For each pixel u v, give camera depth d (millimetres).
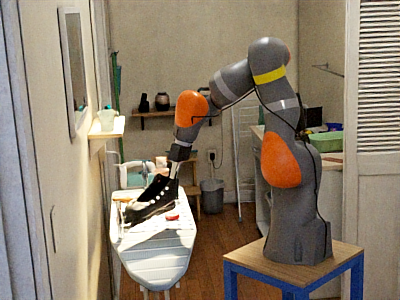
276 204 2273
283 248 2229
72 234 1961
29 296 1306
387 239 3316
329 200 3508
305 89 5054
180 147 2404
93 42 3227
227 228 4853
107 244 3288
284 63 2226
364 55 3062
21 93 1214
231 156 5366
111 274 3334
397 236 3318
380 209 3270
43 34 1649
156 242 2357
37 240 1283
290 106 2183
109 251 3299
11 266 1284
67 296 1767
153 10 4984
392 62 3084
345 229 3295
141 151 5269
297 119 2202
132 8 4962
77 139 2272
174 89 5165
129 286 3922
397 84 3102
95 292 2550
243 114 5283
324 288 3647
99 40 4157
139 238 2404
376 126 3168
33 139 1299
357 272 2341
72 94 2035
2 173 1233
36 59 1516
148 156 5286
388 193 3248
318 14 4542
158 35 5038
